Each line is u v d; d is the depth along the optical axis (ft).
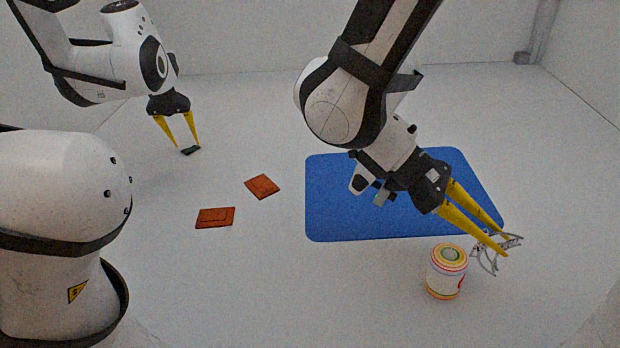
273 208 2.474
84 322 1.143
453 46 4.194
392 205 2.396
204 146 3.186
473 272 1.950
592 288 1.819
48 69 1.863
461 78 3.956
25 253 0.841
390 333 1.711
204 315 1.855
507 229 2.176
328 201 2.472
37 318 1.003
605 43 3.077
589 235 2.093
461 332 1.689
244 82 4.284
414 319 1.759
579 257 1.976
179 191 2.697
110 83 1.956
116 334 1.291
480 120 3.216
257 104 3.784
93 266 1.093
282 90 4.023
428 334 1.693
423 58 4.302
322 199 2.493
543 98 3.465
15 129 1.006
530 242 2.084
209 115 3.660
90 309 1.154
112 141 3.375
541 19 3.835
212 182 2.758
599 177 2.493
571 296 1.793
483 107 3.402
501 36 4.090
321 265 2.060
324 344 1.691
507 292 1.838
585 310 1.728
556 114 3.210
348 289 1.921
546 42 3.976
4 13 2.598
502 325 1.701
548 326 1.680
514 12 3.926
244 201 2.554
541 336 1.645
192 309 1.888
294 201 2.517
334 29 4.160
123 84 1.969
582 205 2.290
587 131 2.960
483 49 4.192
